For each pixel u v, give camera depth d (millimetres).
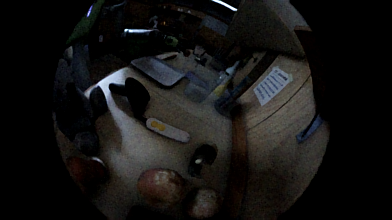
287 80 138
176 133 208
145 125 183
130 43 1017
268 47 249
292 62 106
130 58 1293
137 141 148
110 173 62
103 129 107
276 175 61
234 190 120
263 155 139
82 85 120
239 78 555
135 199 53
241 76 535
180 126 234
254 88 335
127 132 146
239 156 207
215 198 85
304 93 63
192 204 76
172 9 1289
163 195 63
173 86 328
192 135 233
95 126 93
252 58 459
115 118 143
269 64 256
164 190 71
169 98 279
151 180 80
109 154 87
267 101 223
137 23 1360
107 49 1083
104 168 55
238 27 318
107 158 78
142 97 177
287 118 115
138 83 163
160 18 1552
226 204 92
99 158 61
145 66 319
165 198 60
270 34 138
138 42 1091
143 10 1021
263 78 286
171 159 162
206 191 105
